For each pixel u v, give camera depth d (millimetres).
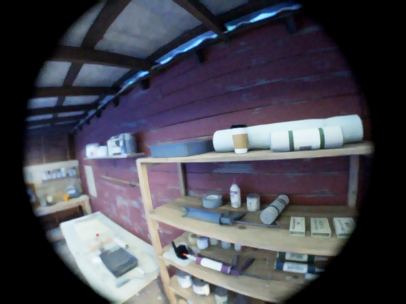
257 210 749
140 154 1338
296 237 460
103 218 2133
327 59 552
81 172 3101
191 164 1105
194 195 1116
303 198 693
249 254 786
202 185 1066
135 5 507
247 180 876
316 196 651
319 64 581
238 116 874
